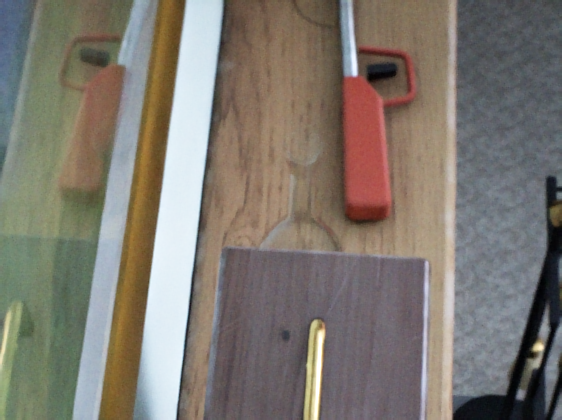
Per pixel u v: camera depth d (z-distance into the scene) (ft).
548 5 8.493
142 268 1.863
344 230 3.325
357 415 2.331
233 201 3.371
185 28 2.831
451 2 3.623
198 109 3.201
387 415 2.329
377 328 2.399
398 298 2.423
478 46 8.368
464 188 7.928
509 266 7.698
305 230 3.329
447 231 3.317
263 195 3.376
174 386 3.076
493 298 7.615
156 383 2.740
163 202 2.661
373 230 3.322
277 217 3.347
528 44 8.364
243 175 3.403
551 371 7.413
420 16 3.600
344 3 3.562
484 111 8.157
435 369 3.159
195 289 3.275
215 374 2.373
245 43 3.579
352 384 2.356
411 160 3.405
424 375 2.360
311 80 3.521
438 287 3.250
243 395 2.354
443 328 3.204
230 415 2.339
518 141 8.057
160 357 2.779
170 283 2.869
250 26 3.603
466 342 7.505
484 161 8.004
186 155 3.011
